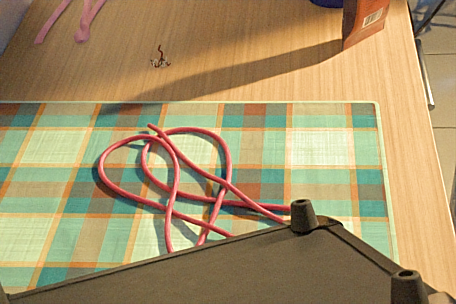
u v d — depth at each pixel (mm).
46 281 673
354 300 444
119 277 546
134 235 710
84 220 730
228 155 786
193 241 700
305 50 955
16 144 830
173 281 520
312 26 1000
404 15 1007
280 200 737
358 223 707
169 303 486
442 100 2356
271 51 958
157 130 818
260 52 958
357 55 939
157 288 514
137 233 712
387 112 844
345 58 935
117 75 934
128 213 734
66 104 884
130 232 714
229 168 770
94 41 1001
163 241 702
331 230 558
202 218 723
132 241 704
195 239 702
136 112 864
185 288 505
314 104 857
